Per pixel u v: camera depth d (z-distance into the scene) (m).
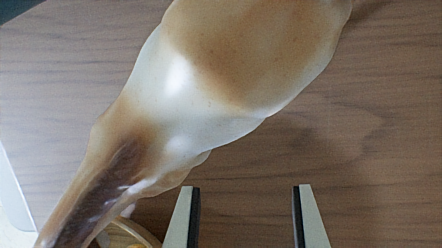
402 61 0.334
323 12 0.220
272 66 0.223
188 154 0.271
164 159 0.267
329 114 0.365
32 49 0.450
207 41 0.225
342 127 0.365
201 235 0.446
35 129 0.480
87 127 0.455
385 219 0.375
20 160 0.502
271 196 0.406
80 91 0.445
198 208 0.205
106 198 0.267
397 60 0.335
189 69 0.233
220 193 0.424
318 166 0.382
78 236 0.272
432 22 0.319
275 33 0.220
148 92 0.254
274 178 0.400
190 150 0.269
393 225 0.375
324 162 0.379
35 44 0.446
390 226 0.376
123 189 0.269
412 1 0.320
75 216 0.268
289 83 0.228
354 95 0.354
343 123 0.363
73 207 0.269
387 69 0.339
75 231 0.270
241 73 0.225
